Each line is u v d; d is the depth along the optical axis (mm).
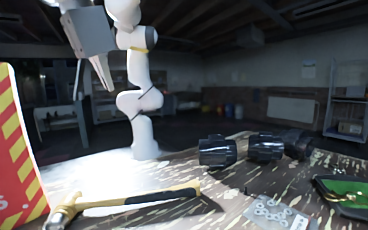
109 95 4598
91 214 238
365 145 2028
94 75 4205
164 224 230
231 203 278
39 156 1978
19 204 190
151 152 771
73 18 166
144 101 707
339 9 2299
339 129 2333
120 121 4797
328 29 2555
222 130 3509
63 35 3300
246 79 4827
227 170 412
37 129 2283
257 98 4341
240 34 3279
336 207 215
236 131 3382
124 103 678
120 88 4539
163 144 1001
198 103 6912
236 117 4790
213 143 387
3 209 173
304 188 293
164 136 3163
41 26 2668
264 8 2315
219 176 384
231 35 4151
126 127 3952
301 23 3043
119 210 256
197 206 275
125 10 385
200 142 410
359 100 2288
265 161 403
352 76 2410
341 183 262
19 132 191
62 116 3547
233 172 398
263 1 2100
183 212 259
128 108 690
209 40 4973
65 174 574
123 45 552
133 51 611
